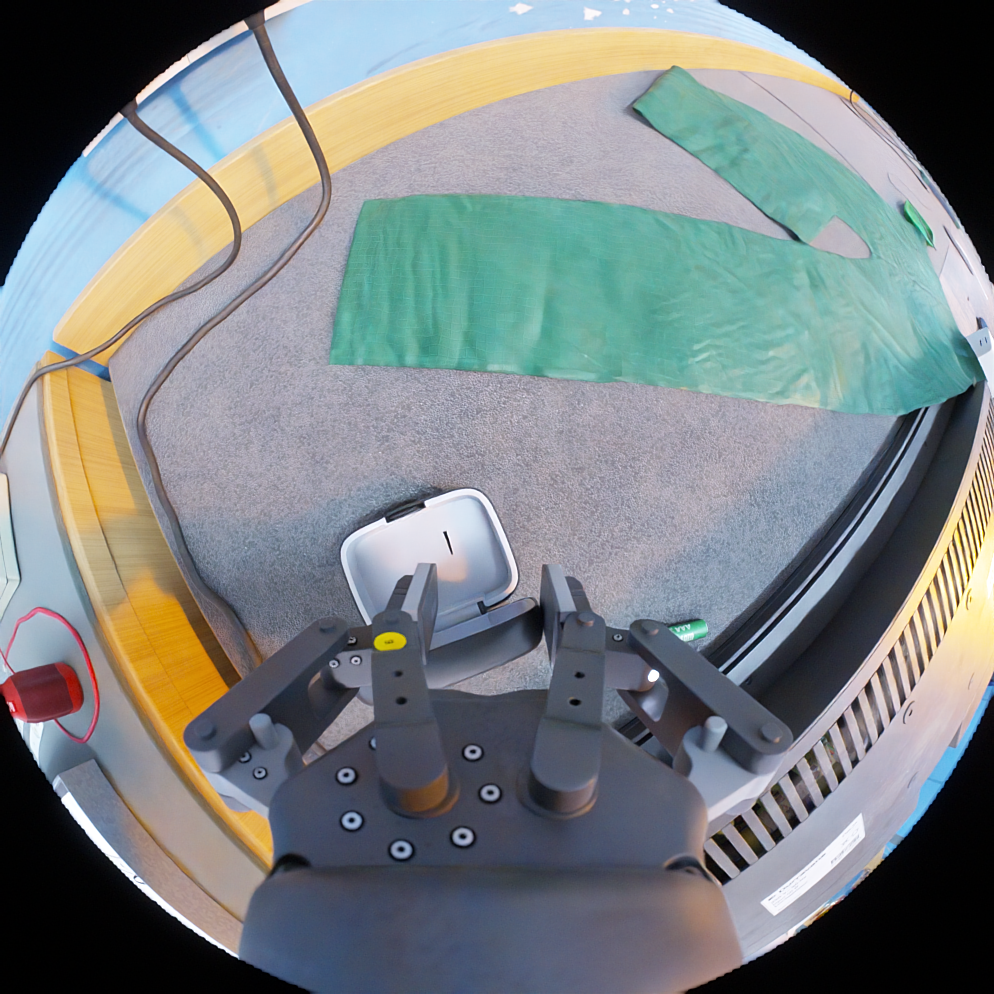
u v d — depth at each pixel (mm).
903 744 132
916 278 238
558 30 194
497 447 214
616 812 56
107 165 106
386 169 234
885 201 252
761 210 237
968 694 132
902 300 233
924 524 166
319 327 220
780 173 240
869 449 218
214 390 215
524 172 234
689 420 217
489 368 216
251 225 234
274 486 210
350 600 204
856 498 210
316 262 225
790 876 123
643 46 224
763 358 220
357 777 62
